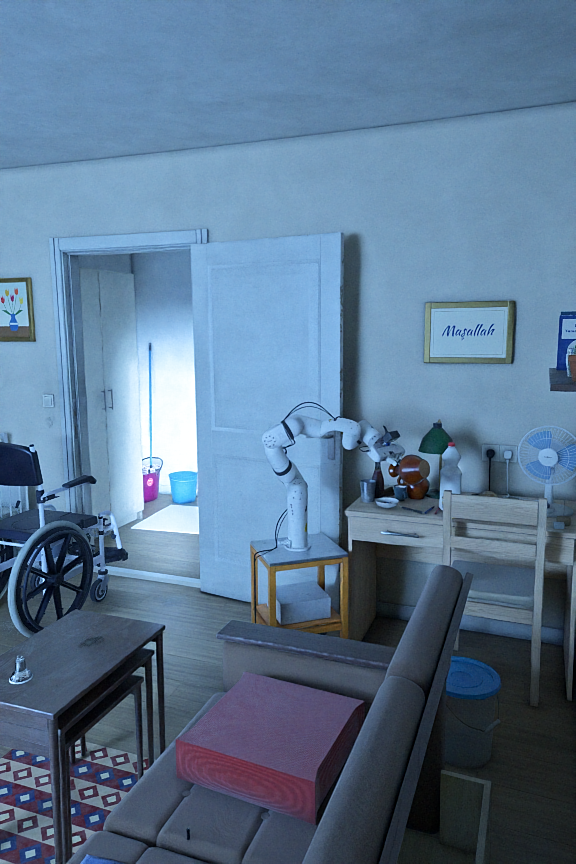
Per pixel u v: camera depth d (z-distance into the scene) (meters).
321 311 3.328
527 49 2.391
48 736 1.799
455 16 2.128
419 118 3.144
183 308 5.960
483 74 2.614
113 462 5.061
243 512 3.740
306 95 2.816
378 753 1.039
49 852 2.042
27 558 3.210
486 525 2.814
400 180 3.268
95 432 4.839
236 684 2.006
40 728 1.809
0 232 4.192
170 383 6.123
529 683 2.959
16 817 2.186
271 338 3.496
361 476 3.562
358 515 3.016
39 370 4.243
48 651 2.112
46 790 2.305
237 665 2.172
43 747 1.926
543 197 3.053
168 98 2.845
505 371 3.219
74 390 4.206
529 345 3.163
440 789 1.956
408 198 3.267
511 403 3.230
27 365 4.271
